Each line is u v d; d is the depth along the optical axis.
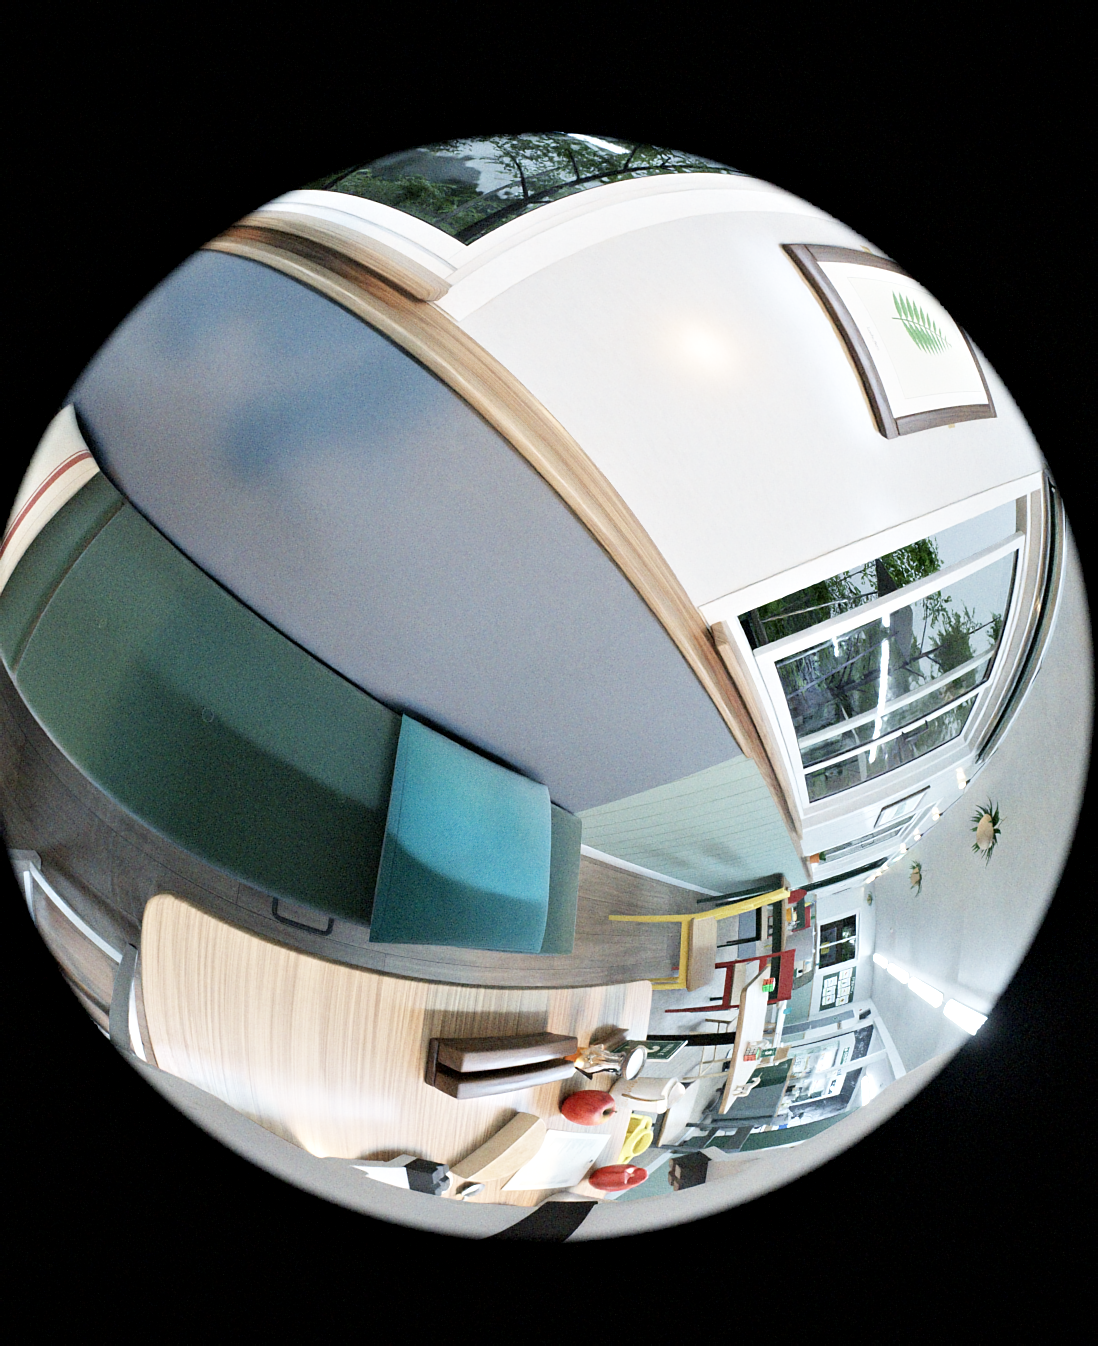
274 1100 0.079
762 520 0.440
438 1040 0.219
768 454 0.361
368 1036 0.186
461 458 0.383
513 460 0.387
